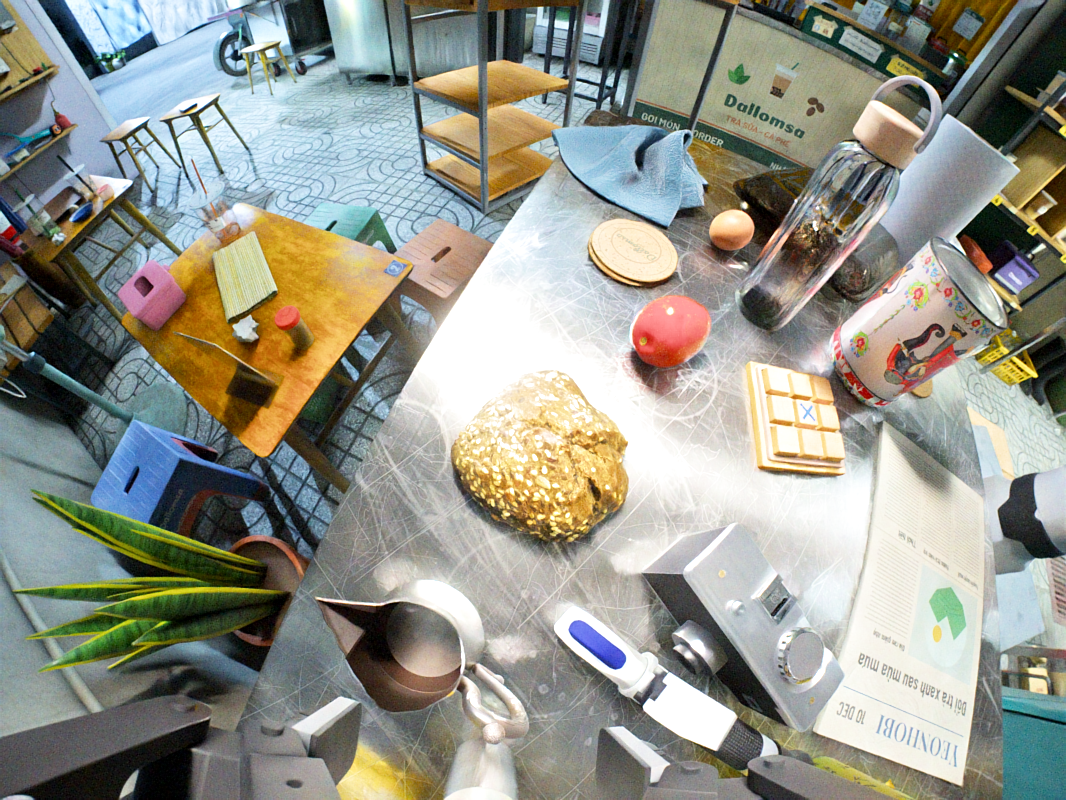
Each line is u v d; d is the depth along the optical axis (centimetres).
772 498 24.0
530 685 17.5
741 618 14.3
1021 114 66.7
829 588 20.3
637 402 27.5
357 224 102.4
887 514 22.7
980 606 17.4
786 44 116.0
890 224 37.8
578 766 14.8
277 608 58.6
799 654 12.9
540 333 30.1
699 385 28.6
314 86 238.6
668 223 38.2
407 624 18.2
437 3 85.8
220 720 33.4
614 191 40.0
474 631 16.6
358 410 102.4
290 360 53.7
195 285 60.7
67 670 20.8
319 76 253.3
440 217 146.8
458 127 142.1
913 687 15.0
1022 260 92.0
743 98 147.9
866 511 23.4
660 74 156.5
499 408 22.9
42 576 29.7
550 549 21.9
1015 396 126.2
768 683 12.5
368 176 162.2
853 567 21.0
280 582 62.0
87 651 19.6
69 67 99.2
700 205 39.1
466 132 139.6
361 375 74.3
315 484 90.4
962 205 27.7
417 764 14.3
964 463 25.7
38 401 76.2
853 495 24.1
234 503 84.3
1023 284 97.2
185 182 165.6
